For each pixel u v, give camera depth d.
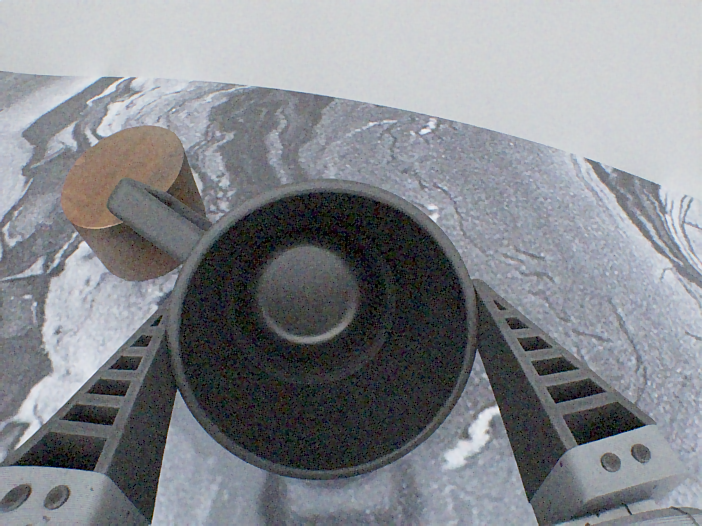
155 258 0.246
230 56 0.355
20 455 0.064
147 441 0.084
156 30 0.340
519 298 0.262
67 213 0.213
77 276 0.260
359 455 0.123
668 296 0.264
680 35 0.223
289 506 0.191
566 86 0.292
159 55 0.367
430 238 0.117
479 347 0.121
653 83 0.257
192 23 0.329
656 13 0.218
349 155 0.328
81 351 0.230
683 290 0.267
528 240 0.288
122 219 0.104
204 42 0.346
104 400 0.081
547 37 0.263
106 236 0.214
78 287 0.255
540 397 0.082
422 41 0.301
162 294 0.256
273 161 0.322
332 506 0.192
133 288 0.257
